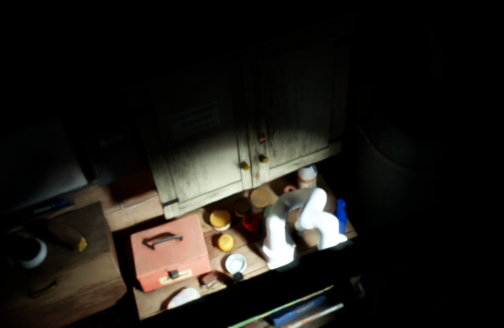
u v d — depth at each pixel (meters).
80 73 1.822
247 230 2.464
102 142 1.975
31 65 1.734
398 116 2.049
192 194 2.063
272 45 1.696
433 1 0.912
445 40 0.911
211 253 2.405
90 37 1.745
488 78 0.834
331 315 2.830
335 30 1.752
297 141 2.081
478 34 0.826
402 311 2.537
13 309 2.146
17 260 2.105
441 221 0.801
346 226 2.423
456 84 2.116
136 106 1.660
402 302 2.566
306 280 0.778
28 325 2.259
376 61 2.334
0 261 2.129
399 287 2.605
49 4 1.619
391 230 0.794
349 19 1.743
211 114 1.811
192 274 2.320
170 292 2.300
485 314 3.000
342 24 1.746
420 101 2.069
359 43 2.221
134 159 2.096
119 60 1.669
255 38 1.670
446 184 2.103
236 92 1.776
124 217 2.416
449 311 2.488
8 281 2.066
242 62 1.686
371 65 2.339
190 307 0.749
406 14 2.207
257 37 1.672
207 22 1.751
